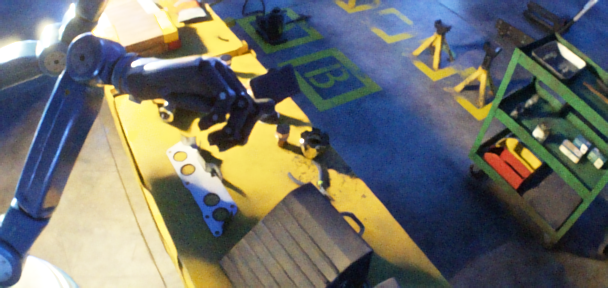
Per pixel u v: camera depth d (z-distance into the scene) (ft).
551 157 5.811
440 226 6.911
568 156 6.049
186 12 5.109
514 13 12.998
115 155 7.506
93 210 6.626
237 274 2.749
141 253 6.184
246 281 2.720
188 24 5.061
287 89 3.676
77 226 6.368
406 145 8.176
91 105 1.998
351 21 11.291
